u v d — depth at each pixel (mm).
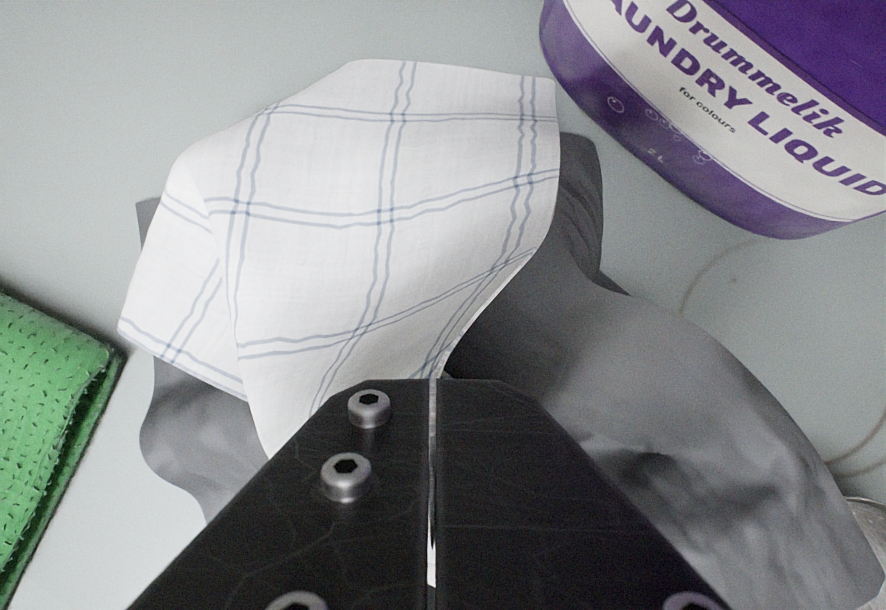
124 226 271
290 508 72
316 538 68
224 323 252
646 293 278
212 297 255
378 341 181
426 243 219
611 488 76
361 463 75
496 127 249
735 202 256
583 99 269
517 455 82
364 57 282
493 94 272
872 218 285
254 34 281
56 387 237
